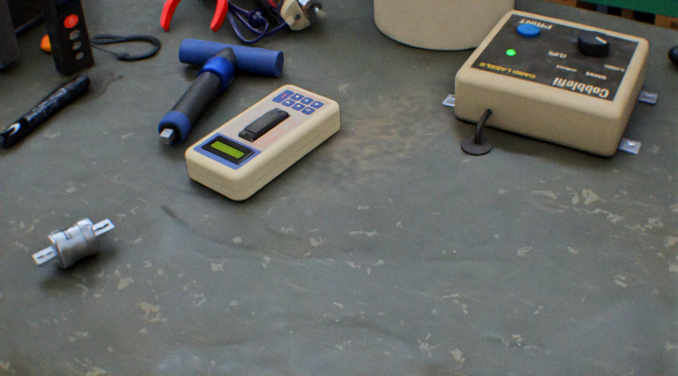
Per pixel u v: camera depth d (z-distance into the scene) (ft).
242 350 1.781
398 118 2.471
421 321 1.824
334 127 2.396
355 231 2.077
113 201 2.222
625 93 2.238
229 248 2.049
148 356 1.775
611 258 1.944
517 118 2.324
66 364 1.759
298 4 2.907
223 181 2.169
